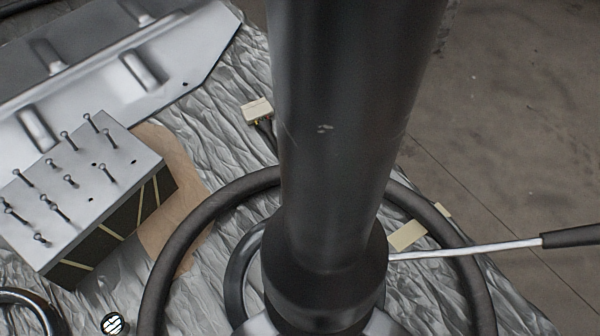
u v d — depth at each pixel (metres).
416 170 1.559
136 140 0.576
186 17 0.768
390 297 0.560
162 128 0.682
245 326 0.433
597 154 1.585
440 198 1.508
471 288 0.542
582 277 1.380
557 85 1.730
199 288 0.567
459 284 0.568
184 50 0.741
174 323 0.547
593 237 0.331
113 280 0.573
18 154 0.651
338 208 0.211
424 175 1.549
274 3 0.127
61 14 0.796
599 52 1.808
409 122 1.653
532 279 1.378
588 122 1.649
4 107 0.672
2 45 0.756
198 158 0.656
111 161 0.561
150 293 0.537
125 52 0.723
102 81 0.707
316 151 0.173
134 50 0.730
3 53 0.747
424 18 0.121
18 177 0.552
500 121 1.653
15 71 0.721
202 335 0.541
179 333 0.542
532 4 1.938
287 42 0.134
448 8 1.599
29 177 0.551
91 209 0.531
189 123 0.685
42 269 0.501
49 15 0.795
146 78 0.707
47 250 0.508
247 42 0.762
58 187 0.545
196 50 0.742
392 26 0.118
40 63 0.726
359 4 0.111
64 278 0.542
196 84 0.715
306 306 0.312
